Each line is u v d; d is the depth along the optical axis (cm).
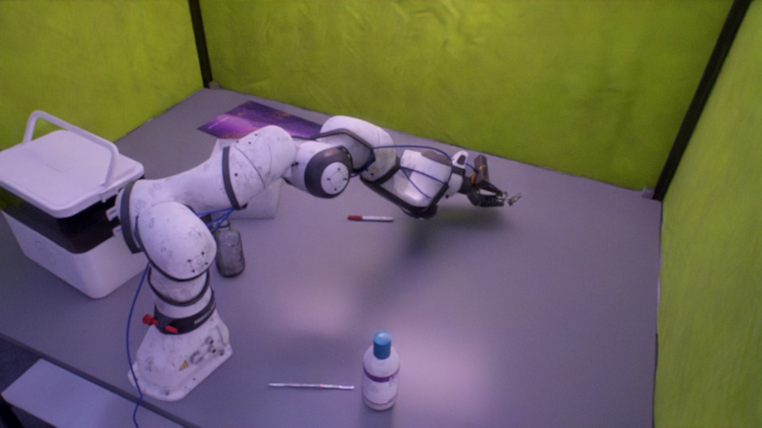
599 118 167.3
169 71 202.5
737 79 124.0
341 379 115.5
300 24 191.2
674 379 104.9
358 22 181.8
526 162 185.4
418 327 127.5
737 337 81.1
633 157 169.8
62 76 162.6
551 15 155.8
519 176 179.2
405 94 190.2
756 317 76.1
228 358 118.7
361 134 119.4
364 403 111.2
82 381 175.7
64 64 162.2
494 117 181.2
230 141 170.5
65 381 175.4
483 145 188.7
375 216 159.8
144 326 124.8
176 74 206.3
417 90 186.8
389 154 126.0
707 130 139.1
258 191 107.3
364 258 145.4
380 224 157.0
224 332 119.3
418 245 150.3
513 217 161.8
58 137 135.5
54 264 132.0
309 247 148.1
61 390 172.8
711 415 81.3
